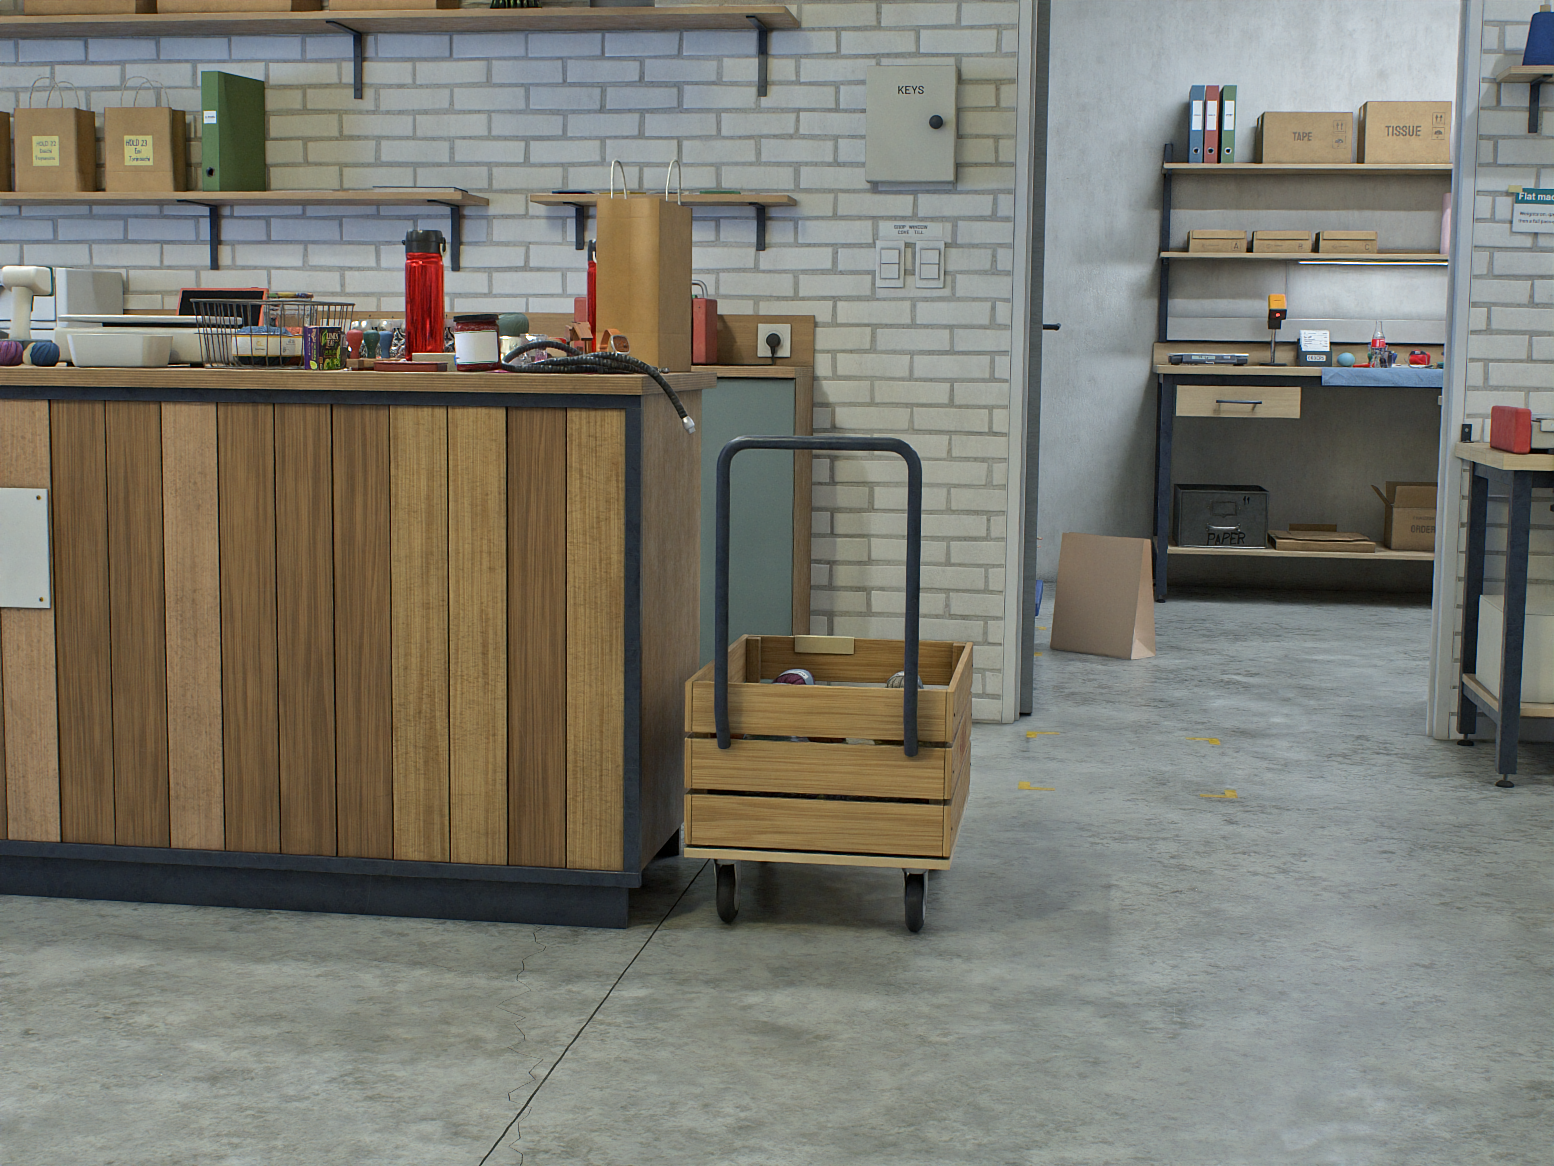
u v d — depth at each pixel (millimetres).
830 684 5374
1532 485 4523
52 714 3486
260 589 3409
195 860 3470
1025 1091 2672
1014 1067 2761
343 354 3683
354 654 3399
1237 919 3498
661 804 3604
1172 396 7840
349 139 5402
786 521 4995
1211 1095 2665
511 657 3360
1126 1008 3016
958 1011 2993
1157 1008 3017
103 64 5477
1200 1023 2952
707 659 5061
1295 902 3611
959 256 5204
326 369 3411
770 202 5119
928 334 5239
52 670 3477
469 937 3336
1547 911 3569
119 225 5518
